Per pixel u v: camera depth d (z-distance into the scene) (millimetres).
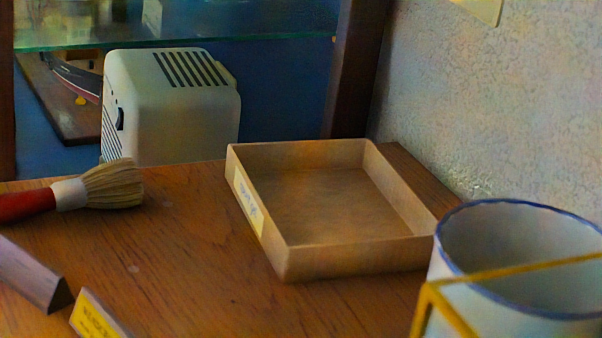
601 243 534
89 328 546
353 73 863
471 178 780
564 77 663
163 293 603
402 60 860
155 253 642
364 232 698
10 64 714
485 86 750
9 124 738
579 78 648
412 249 655
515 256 571
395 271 660
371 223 711
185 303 597
